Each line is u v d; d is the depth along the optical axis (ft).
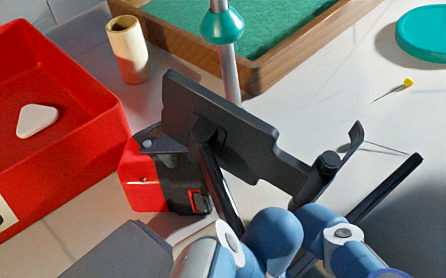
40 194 1.114
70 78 1.405
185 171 1.052
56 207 1.163
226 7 0.982
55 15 6.074
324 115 1.288
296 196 0.980
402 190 1.084
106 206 1.160
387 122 1.240
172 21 1.686
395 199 1.069
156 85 1.476
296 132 1.256
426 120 1.227
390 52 1.445
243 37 1.559
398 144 1.182
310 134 1.244
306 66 1.448
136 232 0.943
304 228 0.685
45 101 1.473
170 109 0.984
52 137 1.350
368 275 0.565
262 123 0.874
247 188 1.144
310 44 1.430
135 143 1.137
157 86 1.472
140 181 1.062
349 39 1.518
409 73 1.365
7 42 1.518
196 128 0.918
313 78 1.404
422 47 1.388
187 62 1.541
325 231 0.658
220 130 0.929
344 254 0.615
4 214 1.075
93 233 1.108
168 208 1.102
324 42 1.480
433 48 1.386
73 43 1.712
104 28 1.759
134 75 1.467
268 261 0.589
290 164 0.905
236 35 0.996
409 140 1.187
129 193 1.077
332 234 0.650
